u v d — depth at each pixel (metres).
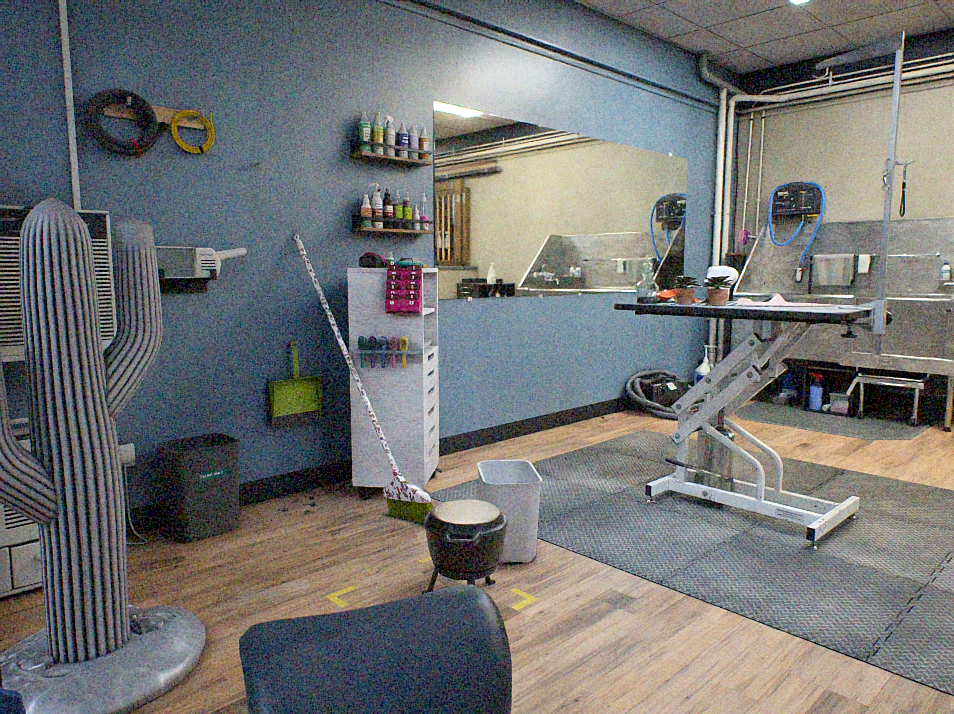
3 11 2.208
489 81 3.734
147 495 2.663
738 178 5.810
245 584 2.203
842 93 5.127
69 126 2.351
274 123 2.889
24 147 2.281
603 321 4.682
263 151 2.866
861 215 5.143
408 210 3.319
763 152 5.637
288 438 3.071
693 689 1.648
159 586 2.190
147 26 2.511
